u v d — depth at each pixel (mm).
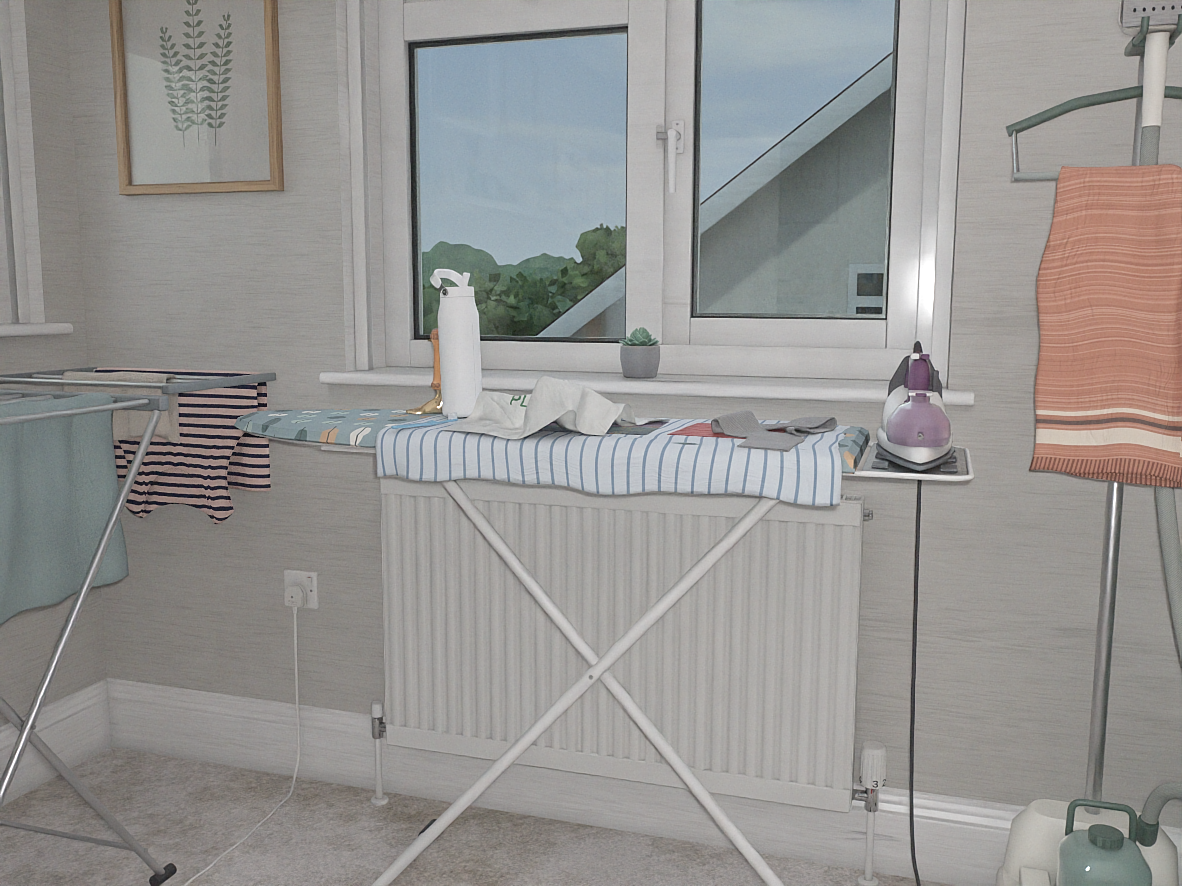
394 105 2387
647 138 2221
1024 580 1936
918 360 1602
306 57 2246
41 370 2396
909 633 2012
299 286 2322
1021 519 1924
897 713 2038
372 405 2304
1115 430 1588
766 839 2134
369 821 2264
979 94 1855
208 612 2510
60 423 1818
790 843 2119
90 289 2495
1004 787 1994
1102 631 1783
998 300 1889
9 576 1736
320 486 2371
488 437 1665
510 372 2314
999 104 1848
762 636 2009
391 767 2387
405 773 2377
